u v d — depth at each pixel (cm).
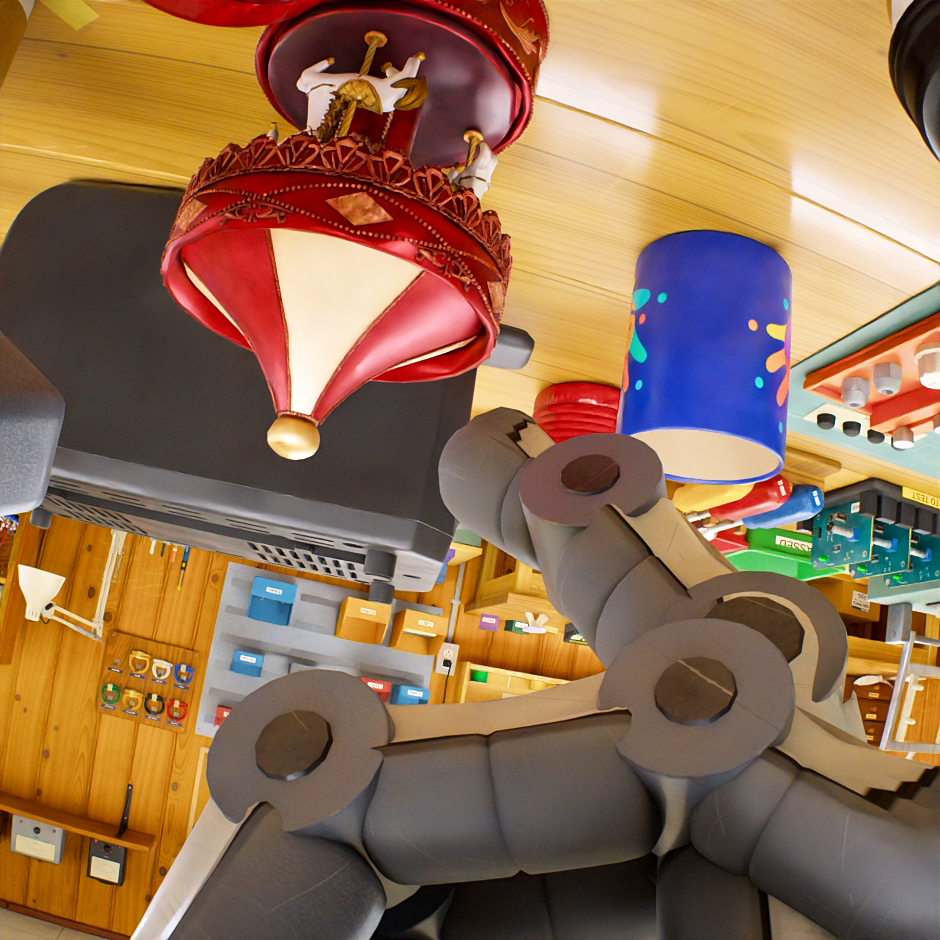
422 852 6.6
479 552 283.2
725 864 6.1
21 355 10.1
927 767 5.6
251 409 37.8
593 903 7.7
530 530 10.9
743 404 36.0
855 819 5.3
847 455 63.4
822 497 64.7
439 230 21.5
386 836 6.6
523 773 6.5
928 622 316.7
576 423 57.9
